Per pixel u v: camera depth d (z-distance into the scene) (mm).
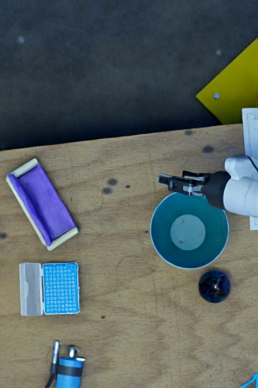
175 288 2150
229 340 2131
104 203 2180
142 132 3006
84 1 3066
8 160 2201
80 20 3059
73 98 3029
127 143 2194
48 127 3022
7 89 3042
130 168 2187
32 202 2140
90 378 2134
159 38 3040
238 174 1727
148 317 2145
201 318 2139
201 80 3018
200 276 2151
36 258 2172
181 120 3005
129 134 3008
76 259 2168
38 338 2150
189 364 2128
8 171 2198
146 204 2175
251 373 2120
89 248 2169
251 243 2154
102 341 2143
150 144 2191
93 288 2158
